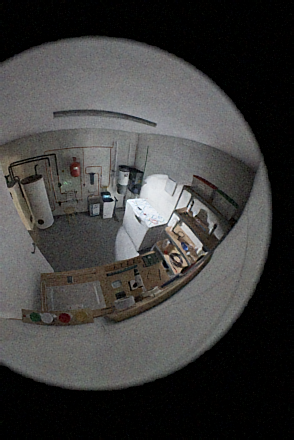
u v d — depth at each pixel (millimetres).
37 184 2139
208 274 199
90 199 3349
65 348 82
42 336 145
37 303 867
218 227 841
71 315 469
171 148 1497
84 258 2250
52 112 668
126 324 213
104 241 2631
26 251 1060
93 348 82
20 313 502
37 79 140
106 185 3165
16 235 912
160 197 2161
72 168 2376
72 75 172
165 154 1704
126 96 378
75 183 2913
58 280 1063
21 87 151
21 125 807
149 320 163
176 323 71
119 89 301
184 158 1288
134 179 2723
